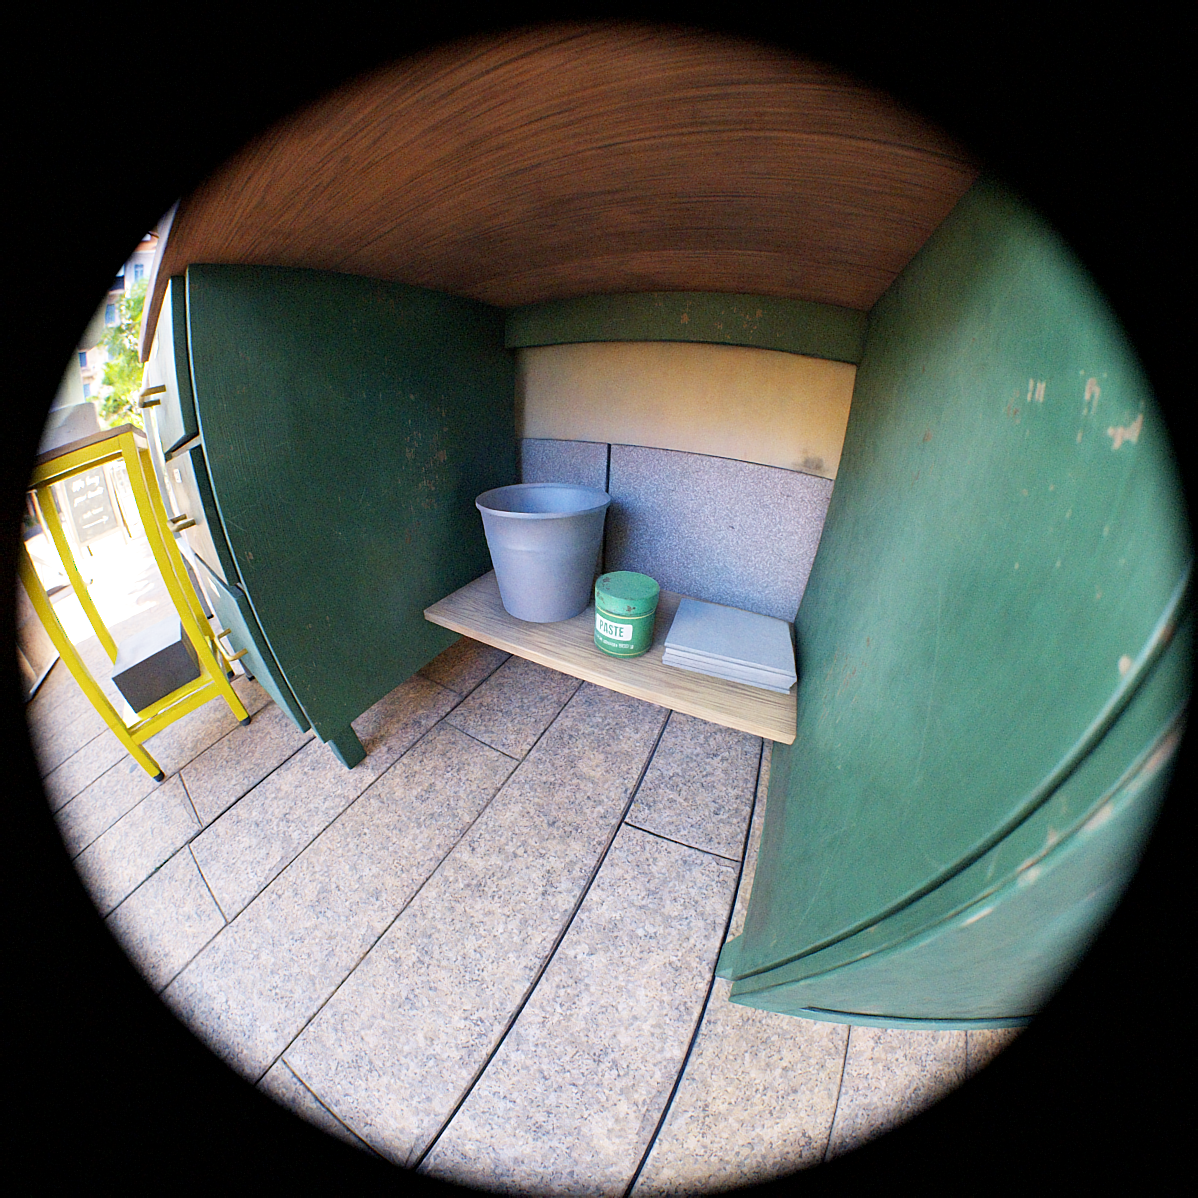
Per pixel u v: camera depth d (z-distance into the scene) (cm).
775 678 51.8
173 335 17.2
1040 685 8.3
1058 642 7.7
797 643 62.4
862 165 11.4
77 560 107.4
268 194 11.4
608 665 56.6
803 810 31.6
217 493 28.2
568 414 76.6
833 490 56.5
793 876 26.6
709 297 47.3
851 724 27.6
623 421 72.6
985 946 7.6
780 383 56.5
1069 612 7.3
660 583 84.7
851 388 51.2
